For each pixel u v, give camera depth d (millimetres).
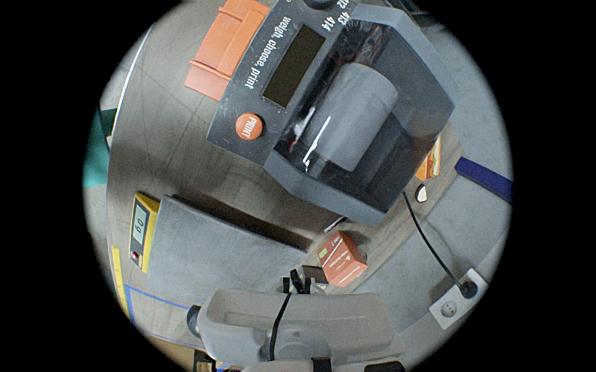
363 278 515
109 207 250
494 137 321
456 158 373
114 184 236
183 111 221
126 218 269
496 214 274
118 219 265
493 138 324
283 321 143
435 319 294
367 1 816
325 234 383
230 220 299
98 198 1010
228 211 309
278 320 128
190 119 228
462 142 414
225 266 312
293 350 118
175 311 434
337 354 112
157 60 178
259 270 333
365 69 155
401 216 415
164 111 213
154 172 248
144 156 233
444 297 280
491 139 329
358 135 176
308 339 120
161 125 221
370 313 148
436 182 392
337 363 114
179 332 512
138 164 235
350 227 390
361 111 166
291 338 120
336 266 331
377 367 78
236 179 285
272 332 118
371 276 515
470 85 418
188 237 266
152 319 448
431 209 436
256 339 113
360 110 166
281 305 163
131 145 219
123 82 747
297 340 120
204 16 167
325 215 358
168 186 264
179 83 202
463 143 410
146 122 212
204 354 675
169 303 409
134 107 197
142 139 221
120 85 748
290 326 123
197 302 355
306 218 351
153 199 267
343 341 117
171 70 191
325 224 369
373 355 109
